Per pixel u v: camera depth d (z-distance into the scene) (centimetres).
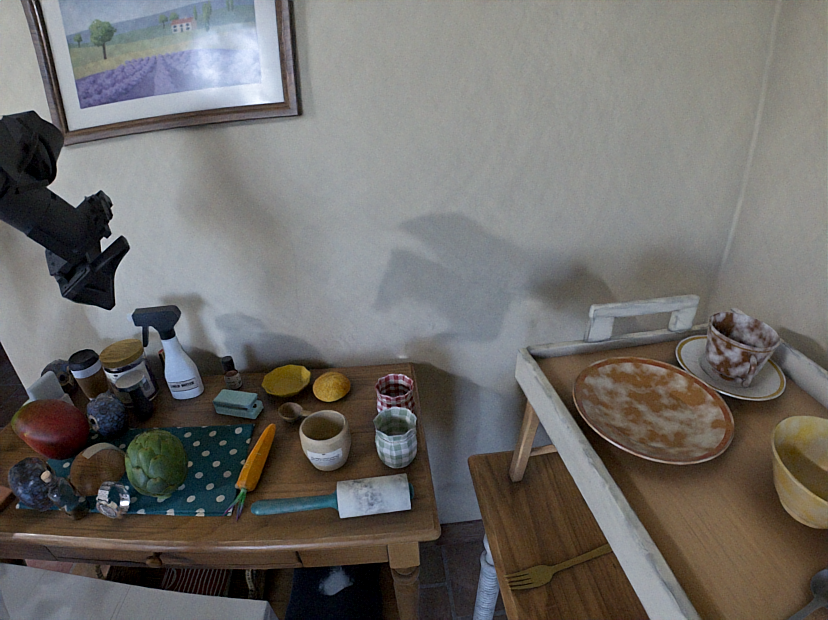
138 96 62.6
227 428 73.4
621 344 53.8
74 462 59.0
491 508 60.5
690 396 43.2
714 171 81.1
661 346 54.0
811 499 25.7
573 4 63.9
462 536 129.8
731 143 78.4
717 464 35.8
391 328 90.8
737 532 29.3
